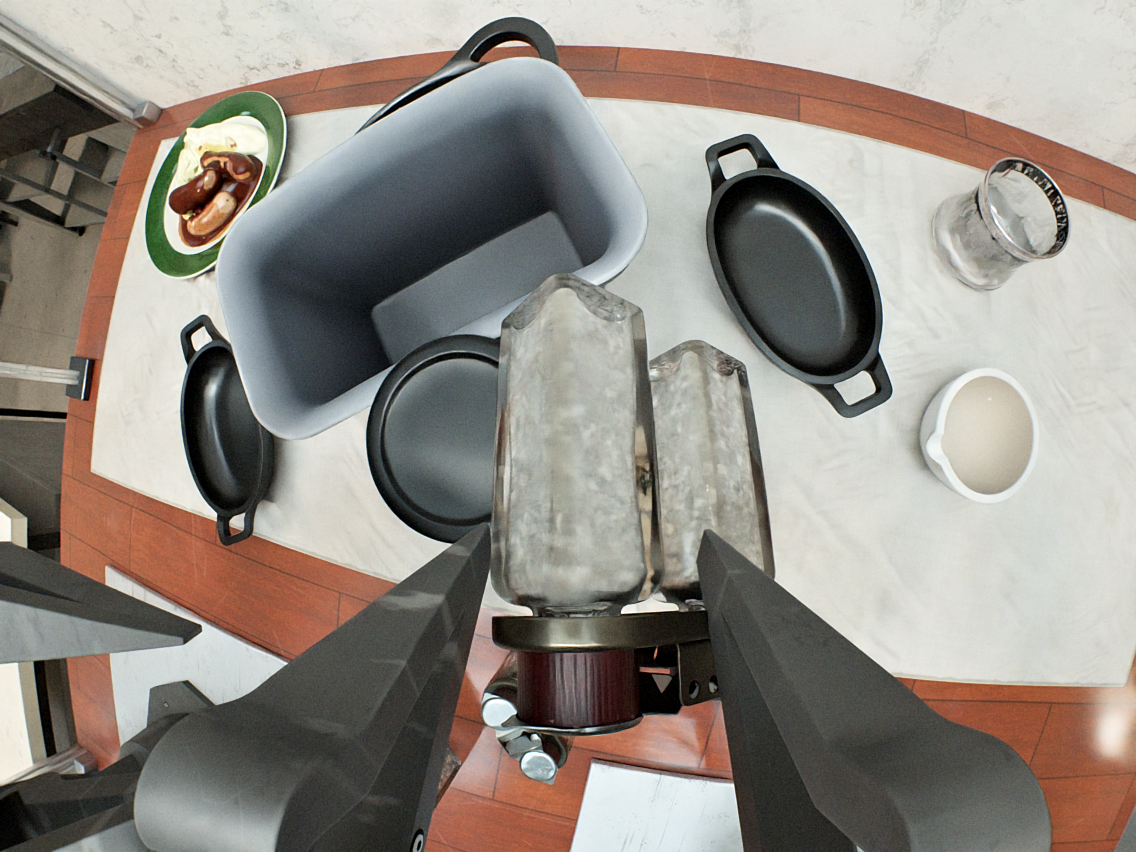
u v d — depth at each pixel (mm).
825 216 326
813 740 50
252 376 208
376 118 361
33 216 1335
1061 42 219
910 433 337
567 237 325
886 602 336
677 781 347
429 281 335
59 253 1674
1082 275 310
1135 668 287
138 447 457
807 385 352
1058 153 313
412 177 230
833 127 351
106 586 74
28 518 738
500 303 331
